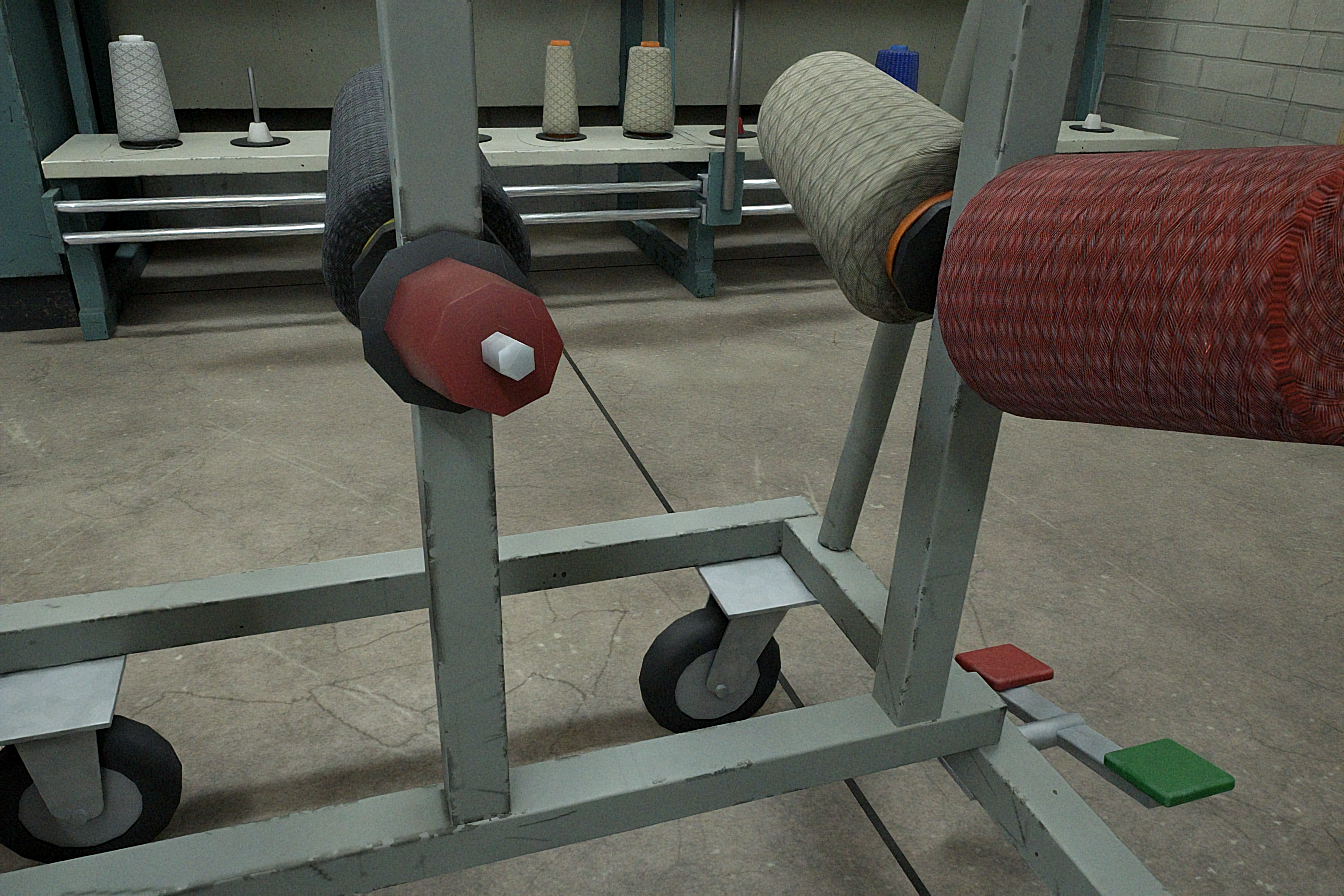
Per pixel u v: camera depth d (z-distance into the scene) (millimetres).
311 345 1681
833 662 957
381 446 1344
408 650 951
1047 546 1167
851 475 758
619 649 964
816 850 751
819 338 1802
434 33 328
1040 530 1201
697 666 812
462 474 402
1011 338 369
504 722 465
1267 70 2278
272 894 463
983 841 764
